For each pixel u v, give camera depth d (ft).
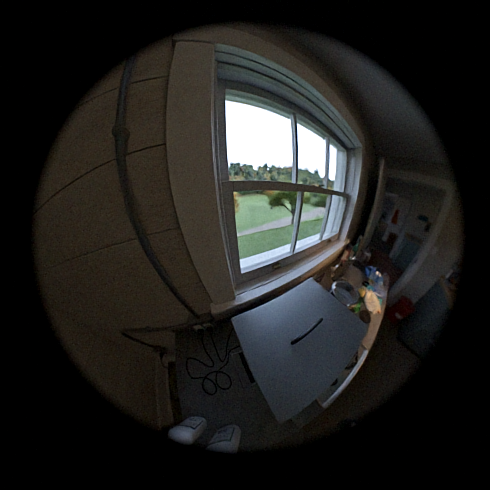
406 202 4.345
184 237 0.643
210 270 0.845
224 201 0.865
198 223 0.649
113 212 0.378
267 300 1.708
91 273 0.344
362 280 1.733
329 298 0.811
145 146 0.333
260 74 0.307
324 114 0.696
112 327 0.564
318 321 0.564
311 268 1.588
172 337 1.199
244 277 1.386
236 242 1.093
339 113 0.589
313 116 0.836
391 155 1.397
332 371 0.248
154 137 0.333
